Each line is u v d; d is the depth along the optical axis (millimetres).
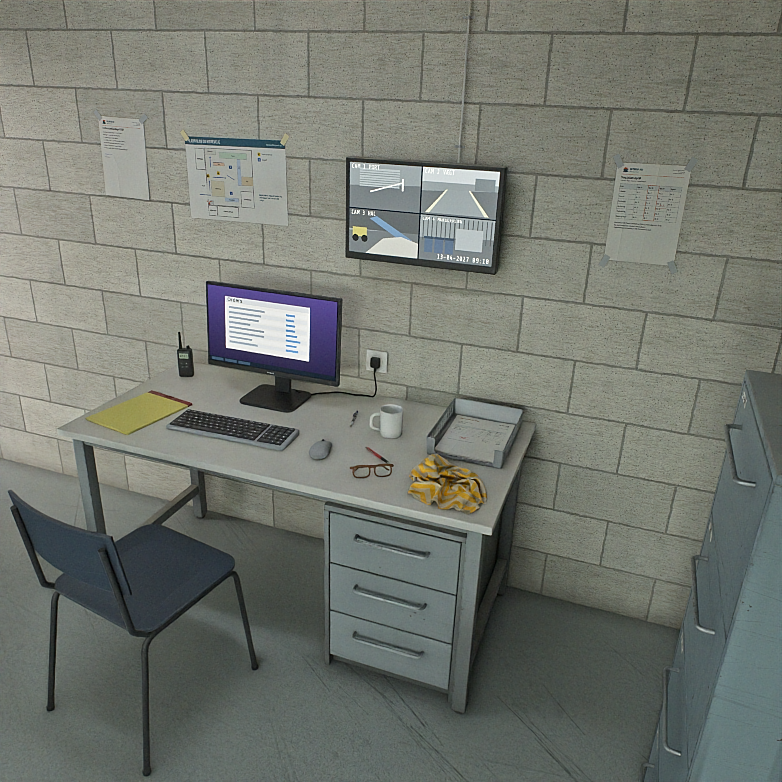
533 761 2072
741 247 2081
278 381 2658
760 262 2078
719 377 2237
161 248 2807
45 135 2804
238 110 2479
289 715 2196
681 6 1918
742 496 1239
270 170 2517
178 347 2960
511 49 2103
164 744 2084
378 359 2610
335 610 2292
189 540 2266
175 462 2260
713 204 2065
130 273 2906
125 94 2612
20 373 3353
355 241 2407
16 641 2447
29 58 2701
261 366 2558
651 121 2043
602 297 2274
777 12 1850
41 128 2799
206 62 2455
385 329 2590
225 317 2549
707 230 2096
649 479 2443
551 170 2188
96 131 2715
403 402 2641
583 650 2498
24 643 2439
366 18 2216
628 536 2550
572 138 2134
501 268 2355
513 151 2207
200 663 2382
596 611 2692
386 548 2082
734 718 1193
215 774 1998
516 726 2186
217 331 2579
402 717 2203
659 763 1654
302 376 2511
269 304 2469
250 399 2590
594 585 2674
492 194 2189
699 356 2235
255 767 2023
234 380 2785
